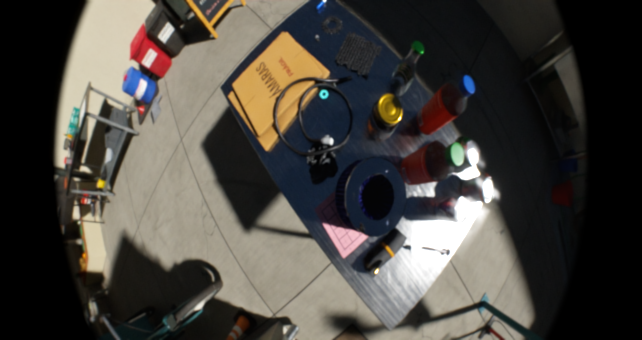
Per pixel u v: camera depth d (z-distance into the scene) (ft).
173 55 5.443
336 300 3.819
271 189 4.299
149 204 4.615
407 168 1.207
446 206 1.106
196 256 4.220
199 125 4.752
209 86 4.910
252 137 1.573
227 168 4.472
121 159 5.144
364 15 4.782
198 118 4.792
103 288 4.389
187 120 4.838
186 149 4.697
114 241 4.635
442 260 1.284
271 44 1.646
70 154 2.269
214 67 5.001
